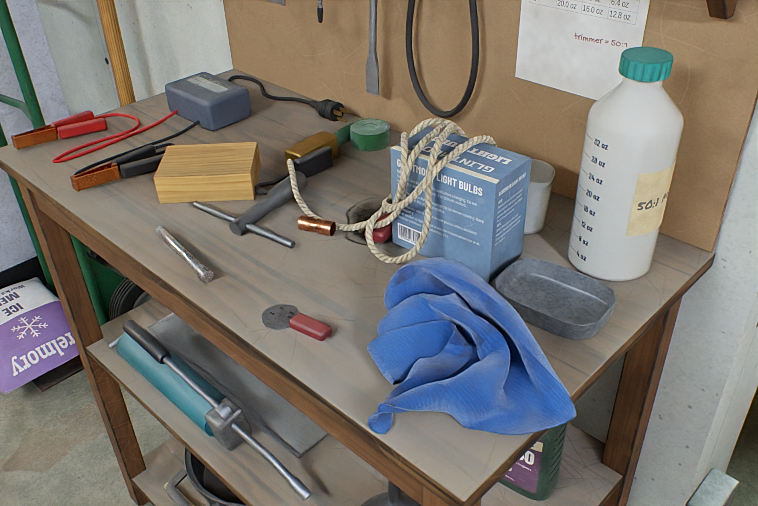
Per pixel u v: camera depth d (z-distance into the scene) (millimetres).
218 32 1301
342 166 985
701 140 746
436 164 719
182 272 793
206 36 1335
